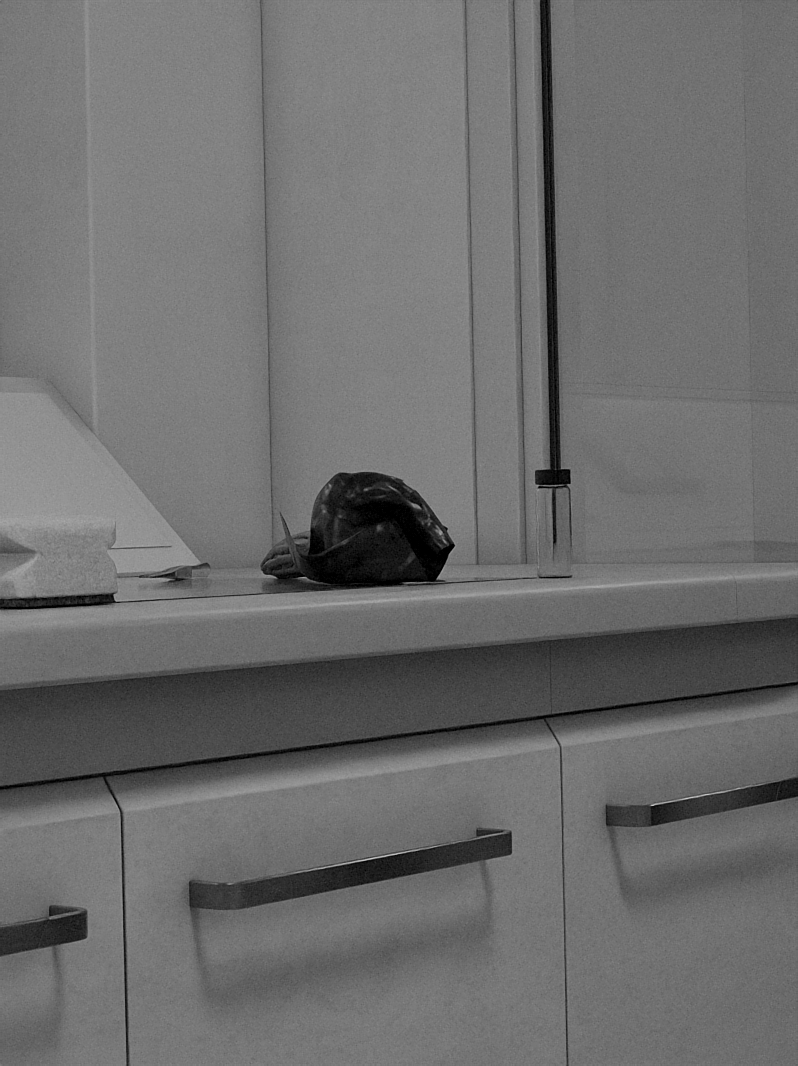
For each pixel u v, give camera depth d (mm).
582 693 1903
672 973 1980
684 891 1995
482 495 2457
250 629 1551
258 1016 1605
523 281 2434
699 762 2014
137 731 1535
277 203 2602
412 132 2495
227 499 2559
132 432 2455
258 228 2601
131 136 2459
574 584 1828
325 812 1658
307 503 2586
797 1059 2128
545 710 1866
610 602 1856
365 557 1794
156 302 2483
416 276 2495
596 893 1900
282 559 2024
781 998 2109
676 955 1985
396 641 1662
